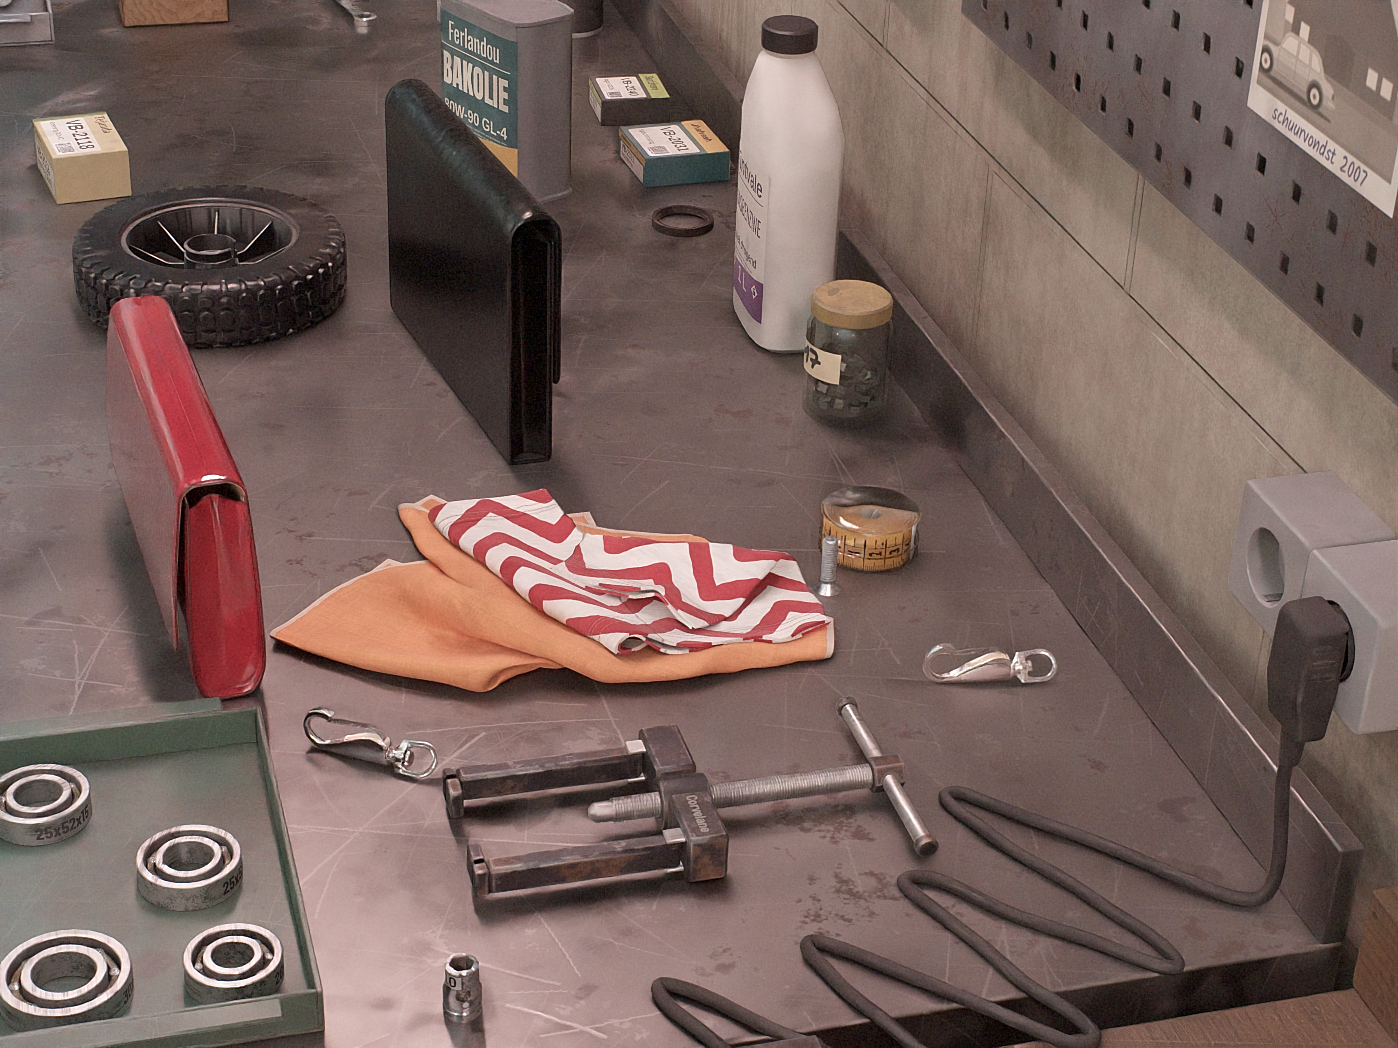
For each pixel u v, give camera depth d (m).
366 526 1.573
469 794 1.313
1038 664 1.463
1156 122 1.384
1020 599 1.525
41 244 1.929
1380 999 1.194
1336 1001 1.211
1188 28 1.335
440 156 1.670
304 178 2.063
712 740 1.383
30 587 1.495
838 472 1.657
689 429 1.702
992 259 1.693
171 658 1.434
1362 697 1.173
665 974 1.210
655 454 1.670
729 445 1.684
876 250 1.921
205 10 2.381
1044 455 1.640
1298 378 1.299
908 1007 1.196
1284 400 1.316
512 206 1.576
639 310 1.865
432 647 1.450
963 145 1.723
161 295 1.760
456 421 1.700
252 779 1.331
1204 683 1.345
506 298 1.588
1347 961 1.313
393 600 1.480
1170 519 1.466
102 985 1.165
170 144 2.117
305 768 1.346
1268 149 1.264
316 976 1.162
